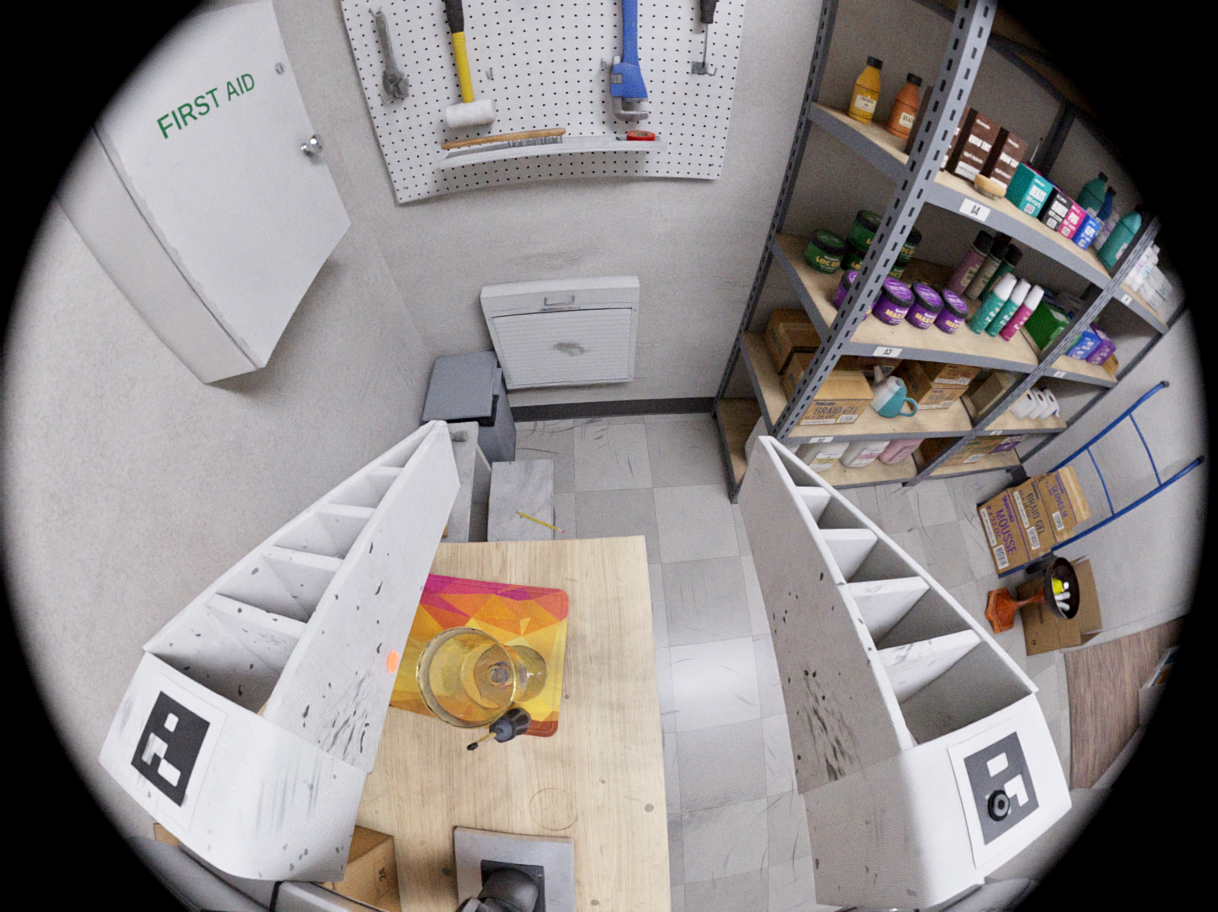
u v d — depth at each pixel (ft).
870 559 0.221
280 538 0.190
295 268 1.439
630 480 5.222
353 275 2.674
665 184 2.783
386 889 0.897
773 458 0.283
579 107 2.129
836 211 2.870
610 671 1.535
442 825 1.178
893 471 4.835
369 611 0.194
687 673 4.061
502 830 1.186
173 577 1.065
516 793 1.275
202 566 1.256
